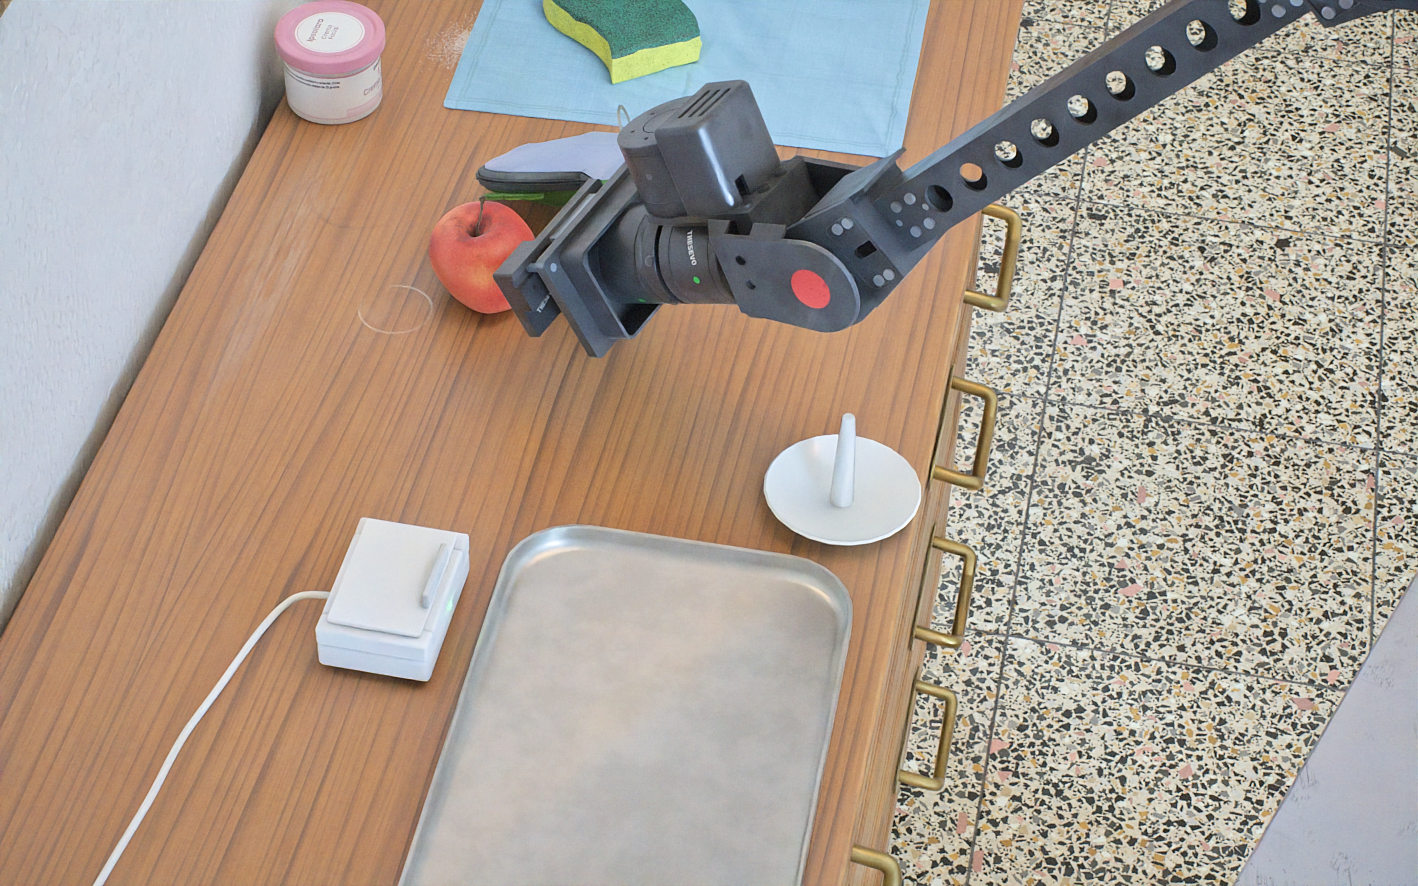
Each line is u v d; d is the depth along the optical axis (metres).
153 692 1.454
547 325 1.585
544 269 1.548
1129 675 2.564
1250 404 2.836
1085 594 2.636
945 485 2.274
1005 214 1.922
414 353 1.651
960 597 2.129
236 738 1.433
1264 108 3.201
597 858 1.381
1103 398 2.835
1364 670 1.517
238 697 1.453
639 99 1.837
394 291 1.691
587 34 1.865
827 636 1.494
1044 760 2.487
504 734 1.437
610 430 1.609
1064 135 1.337
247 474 1.573
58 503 1.569
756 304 1.484
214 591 1.507
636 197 1.597
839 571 1.533
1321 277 2.985
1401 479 2.764
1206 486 2.747
